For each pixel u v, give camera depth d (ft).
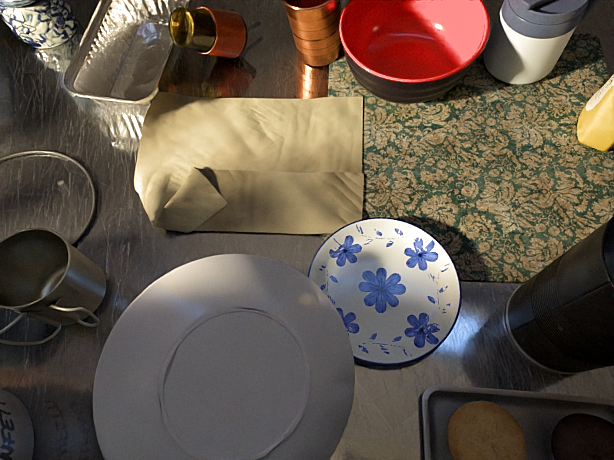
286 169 1.979
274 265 1.536
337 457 1.516
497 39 1.966
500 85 2.084
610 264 1.481
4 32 2.390
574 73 2.085
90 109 2.173
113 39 2.220
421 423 1.544
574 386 1.569
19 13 2.201
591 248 1.128
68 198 1.980
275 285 1.509
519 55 1.929
